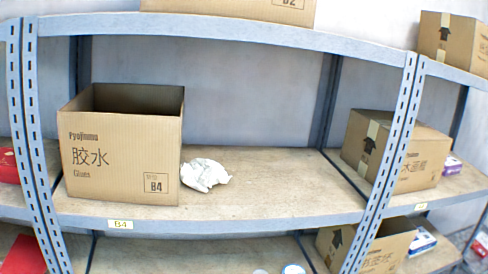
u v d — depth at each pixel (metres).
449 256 1.199
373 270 1.046
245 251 1.235
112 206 0.688
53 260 0.660
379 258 1.023
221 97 1.067
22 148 0.538
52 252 0.651
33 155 0.550
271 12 0.595
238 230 0.731
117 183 0.686
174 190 0.715
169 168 0.692
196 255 1.173
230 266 1.139
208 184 0.834
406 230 1.089
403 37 1.120
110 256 1.069
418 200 0.871
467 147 1.484
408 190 0.905
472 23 0.728
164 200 0.722
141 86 0.901
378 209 0.814
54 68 0.894
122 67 0.954
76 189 0.675
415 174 0.886
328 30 1.050
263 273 1.006
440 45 0.910
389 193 0.799
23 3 0.771
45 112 0.941
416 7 1.078
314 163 1.068
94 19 0.488
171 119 0.651
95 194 0.688
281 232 1.361
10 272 0.785
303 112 1.153
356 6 1.033
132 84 0.894
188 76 1.015
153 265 1.077
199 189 0.808
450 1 1.097
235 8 0.577
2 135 0.921
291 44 0.586
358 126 1.028
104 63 0.934
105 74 0.949
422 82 0.684
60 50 0.877
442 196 0.904
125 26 0.508
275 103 1.116
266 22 0.562
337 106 1.174
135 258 1.092
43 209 0.601
